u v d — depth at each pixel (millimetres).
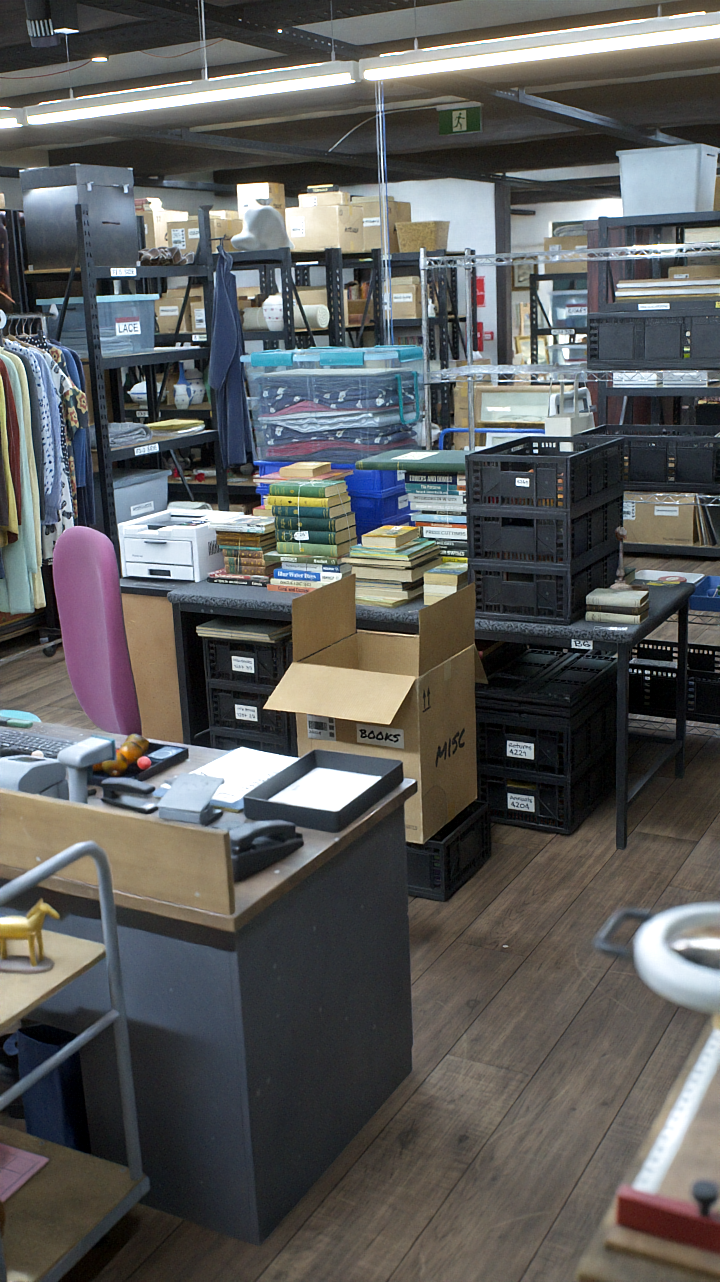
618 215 16644
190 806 2786
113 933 2421
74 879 2554
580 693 4435
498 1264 2527
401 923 3046
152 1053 2610
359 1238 2614
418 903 4042
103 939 2595
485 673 4656
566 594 4213
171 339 8753
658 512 8795
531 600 4277
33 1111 2897
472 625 4151
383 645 4352
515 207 17256
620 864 4249
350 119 9320
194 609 4961
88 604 4045
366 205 10272
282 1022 2603
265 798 2905
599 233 8466
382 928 2961
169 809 2804
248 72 7036
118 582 3799
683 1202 1282
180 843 2397
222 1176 2602
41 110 4012
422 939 3817
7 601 6383
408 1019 3128
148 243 8698
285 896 2570
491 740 4543
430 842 3998
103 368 6668
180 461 9548
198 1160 2624
